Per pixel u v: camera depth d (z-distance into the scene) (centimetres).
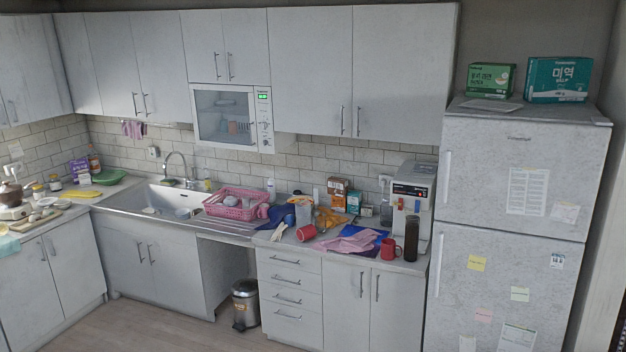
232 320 321.0
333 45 230.7
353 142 279.7
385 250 233.9
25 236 272.4
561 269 186.8
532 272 192.3
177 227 285.7
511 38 225.7
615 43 197.2
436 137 226.1
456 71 241.7
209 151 328.7
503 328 207.2
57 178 351.6
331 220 278.6
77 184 352.5
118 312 332.5
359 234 262.7
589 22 210.5
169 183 344.8
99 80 305.1
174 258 302.3
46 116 303.9
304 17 231.6
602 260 179.0
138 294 332.7
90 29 292.3
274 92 254.2
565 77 196.6
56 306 300.8
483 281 202.9
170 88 283.0
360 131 241.3
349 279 249.4
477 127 180.2
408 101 225.3
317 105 246.3
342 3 253.3
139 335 308.2
